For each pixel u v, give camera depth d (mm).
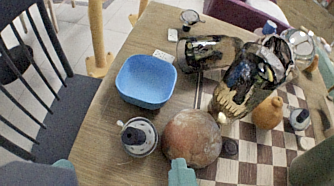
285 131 353
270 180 279
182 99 344
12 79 1001
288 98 419
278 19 1123
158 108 322
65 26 1442
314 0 2003
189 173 101
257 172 285
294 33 406
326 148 197
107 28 1521
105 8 1711
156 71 350
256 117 318
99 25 916
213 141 245
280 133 347
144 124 253
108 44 1405
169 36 434
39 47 1239
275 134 342
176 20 499
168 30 450
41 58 1182
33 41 1262
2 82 960
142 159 264
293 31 413
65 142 498
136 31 433
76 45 1331
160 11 512
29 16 350
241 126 336
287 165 303
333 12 2006
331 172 179
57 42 496
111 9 1716
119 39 1464
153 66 344
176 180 94
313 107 429
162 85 344
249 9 1095
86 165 237
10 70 1027
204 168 275
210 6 1181
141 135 229
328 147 193
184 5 2059
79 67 1215
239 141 316
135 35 423
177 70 384
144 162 262
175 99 341
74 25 1470
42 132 492
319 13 2064
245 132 330
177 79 370
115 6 1764
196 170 270
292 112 358
